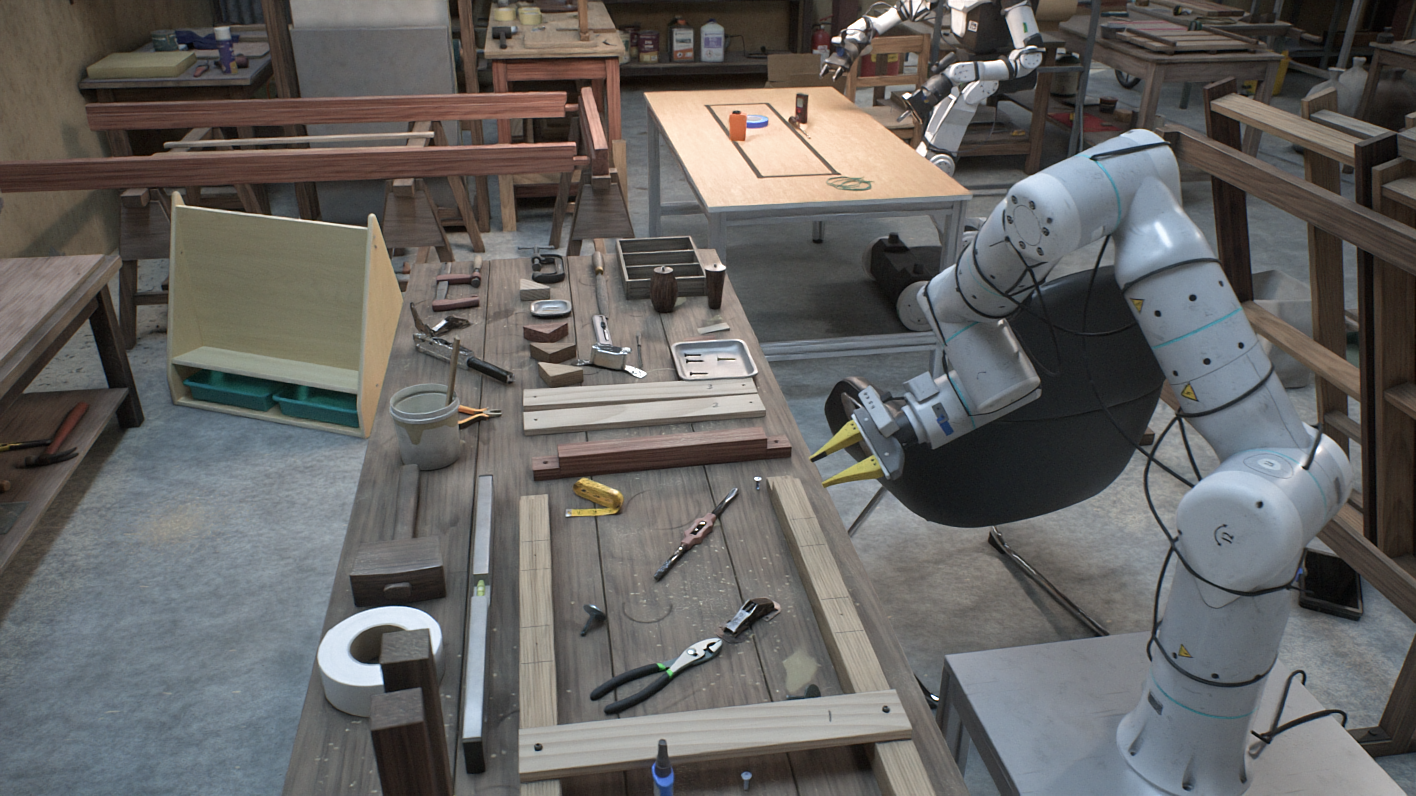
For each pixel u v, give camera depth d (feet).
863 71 27.898
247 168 12.540
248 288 11.744
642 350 7.629
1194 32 18.637
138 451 11.152
